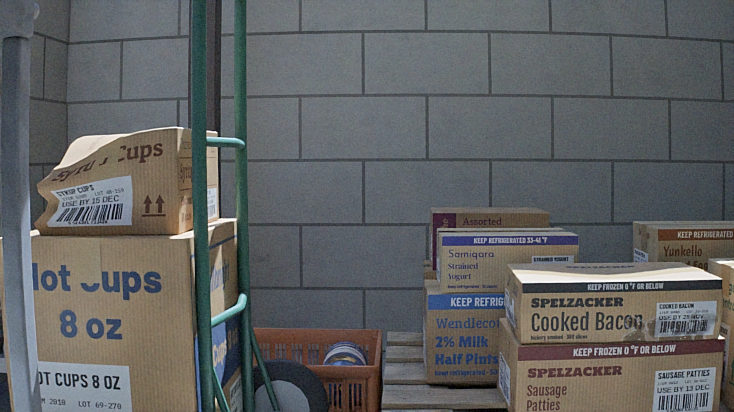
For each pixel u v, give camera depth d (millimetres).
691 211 2604
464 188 2637
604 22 2585
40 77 2456
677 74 2582
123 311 1280
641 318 1424
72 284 1282
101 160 1318
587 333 1435
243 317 1649
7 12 993
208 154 1551
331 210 2661
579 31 2591
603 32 2587
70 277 1282
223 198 2676
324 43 2633
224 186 2673
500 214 2039
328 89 2641
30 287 1103
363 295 2670
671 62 2581
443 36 2614
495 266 1766
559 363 1435
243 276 1645
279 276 2680
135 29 2660
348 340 2276
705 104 2582
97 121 2683
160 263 1273
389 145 2641
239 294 1650
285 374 1692
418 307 2664
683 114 2588
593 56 2593
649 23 2577
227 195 2674
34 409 1093
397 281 2663
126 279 1277
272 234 2674
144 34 2659
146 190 1315
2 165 1067
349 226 2661
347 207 2658
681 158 2596
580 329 1435
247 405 1658
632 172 2607
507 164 2626
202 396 1305
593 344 1432
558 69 2601
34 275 1285
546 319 1437
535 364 1437
